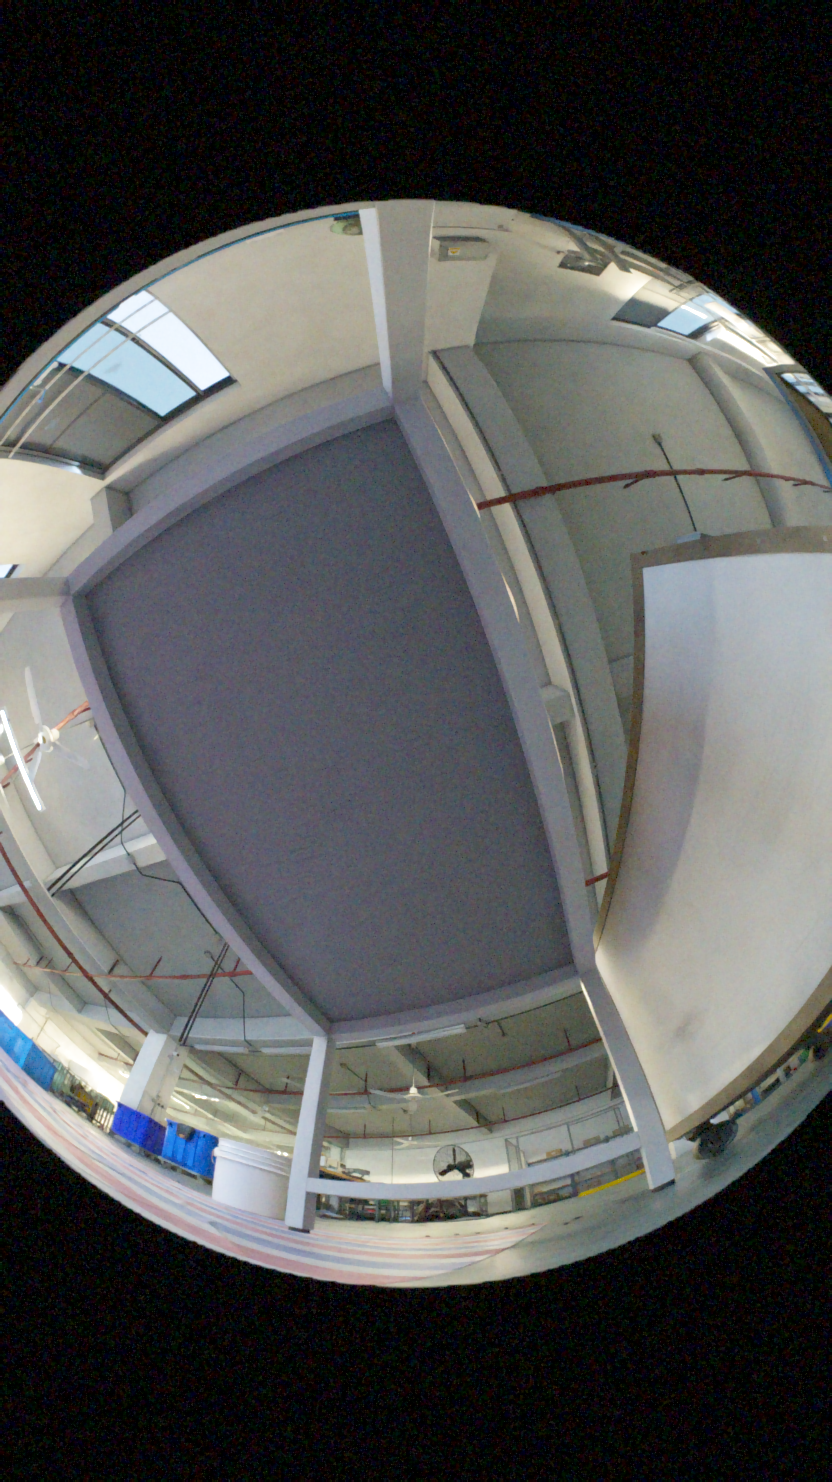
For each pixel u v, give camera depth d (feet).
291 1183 1.312
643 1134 1.097
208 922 13.879
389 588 2.000
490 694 2.174
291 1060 17.601
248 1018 16.055
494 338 7.313
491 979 2.879
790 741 1.121
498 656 1.961
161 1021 15.384
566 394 8.201
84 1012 16.906
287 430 1.563
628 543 9.772
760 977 1.078
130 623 2.007
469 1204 12.969
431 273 3.104
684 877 1.963
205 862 2.518
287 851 2.475
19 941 14.623
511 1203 9.273
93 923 14.533
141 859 11.451
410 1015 2.947
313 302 4.173
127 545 1.722
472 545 1.784
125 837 12.775
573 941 2.565
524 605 10.450
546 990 2.742
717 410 7.448
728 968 1.364
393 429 1.711
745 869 1.400
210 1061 16.799
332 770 2.304
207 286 1.961
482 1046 16.810
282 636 2.068
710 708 1.726
